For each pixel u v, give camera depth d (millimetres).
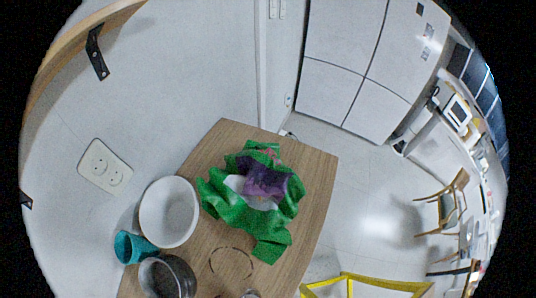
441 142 784
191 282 184
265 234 235
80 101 67
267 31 447
